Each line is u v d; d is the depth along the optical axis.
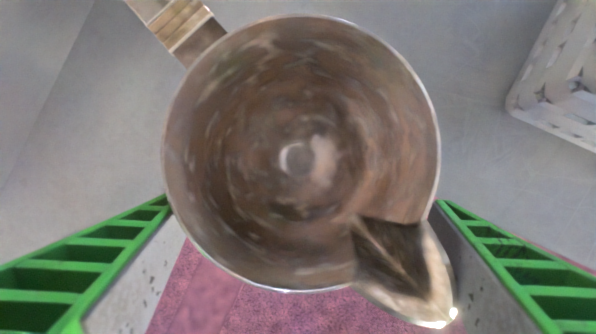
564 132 0.200
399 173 0.110
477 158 0.218
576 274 0.069
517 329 0.060
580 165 0.210
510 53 0.214
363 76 0.108
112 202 0.252
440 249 0.082
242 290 0.236
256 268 0.094
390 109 0.108
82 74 0.253
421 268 0.088
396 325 0.223
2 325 0.059
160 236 0.082
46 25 0.229
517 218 0.215
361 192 0.138
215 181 0.124
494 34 0.215
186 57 0.084
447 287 0.082
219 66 0.094
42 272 0.065
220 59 0.091
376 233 0.117
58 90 0.256
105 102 0.251
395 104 0.103
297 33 0.093
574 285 0.070
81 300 0.057
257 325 0.235
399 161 0.111
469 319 0.076
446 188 0.221
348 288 0.226
